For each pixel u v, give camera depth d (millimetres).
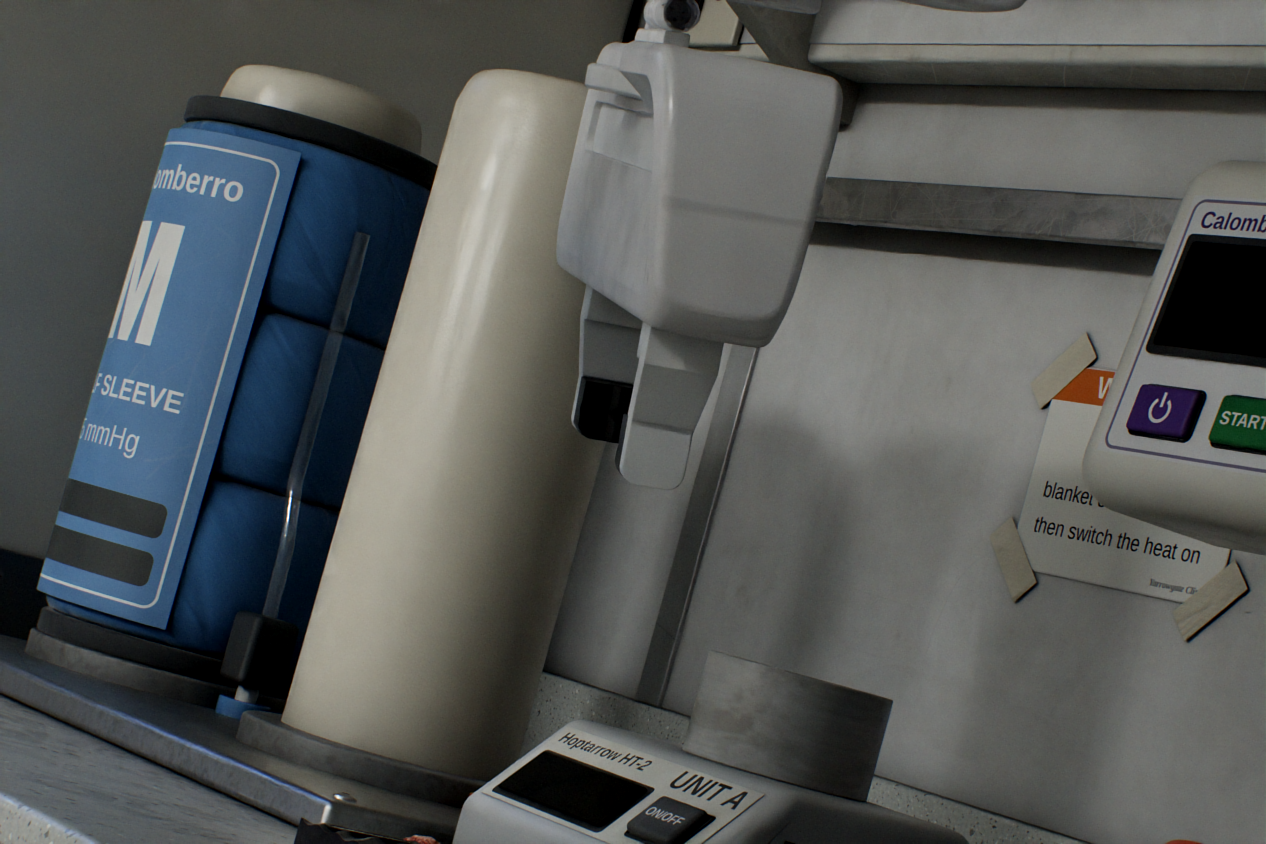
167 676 1519
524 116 1363
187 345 1529
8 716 1353
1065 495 1558
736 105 787
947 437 1644
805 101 793
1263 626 1432
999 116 1679
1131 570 1507
